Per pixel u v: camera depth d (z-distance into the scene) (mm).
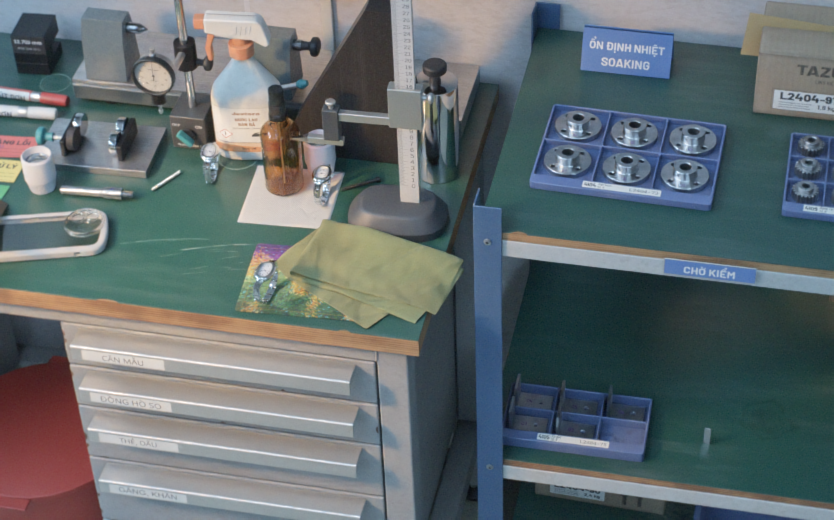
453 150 2487
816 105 2417
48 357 3188
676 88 2489
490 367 2416
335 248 2398
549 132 2413
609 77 2509
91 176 2534
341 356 2354
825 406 2599
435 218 2421
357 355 2347
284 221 2456
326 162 2503
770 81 2408
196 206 2482
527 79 2508
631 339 2706
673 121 2421
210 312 2323
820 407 2598
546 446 2536
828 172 2344
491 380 2431
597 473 2515
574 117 2412
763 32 2414
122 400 2440
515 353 2687
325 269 2369
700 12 2554
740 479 2498
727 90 2484
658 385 2634
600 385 2635
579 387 2633
